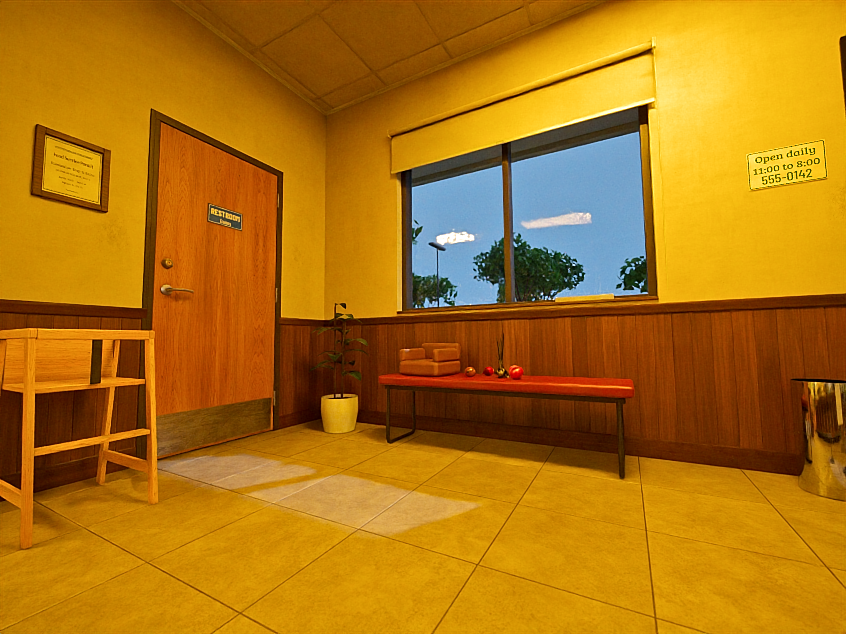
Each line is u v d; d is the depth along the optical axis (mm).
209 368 2379
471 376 2239
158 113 2171
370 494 1603
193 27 2387
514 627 850
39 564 1116
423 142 2871
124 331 1525
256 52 2714
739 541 1199
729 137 1970
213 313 2417
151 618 891
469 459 2062
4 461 1585
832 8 1803
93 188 1893
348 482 1742
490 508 1456
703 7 2059
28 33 1710
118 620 885
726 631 832
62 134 1783
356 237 3183
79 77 1866
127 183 2029
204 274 2376
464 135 2702
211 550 1181
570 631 836
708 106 2022
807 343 1775
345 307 2986
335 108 3367
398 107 3044
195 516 1415
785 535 1233
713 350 1948
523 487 1660
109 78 1977
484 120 2631
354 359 3111
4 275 1611
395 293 2953
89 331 1425
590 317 2245
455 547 1183
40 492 1665
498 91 2624
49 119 1761
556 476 1791
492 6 2361
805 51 1842
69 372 1616
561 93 2381
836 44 1788
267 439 2540
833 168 1769
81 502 1554
